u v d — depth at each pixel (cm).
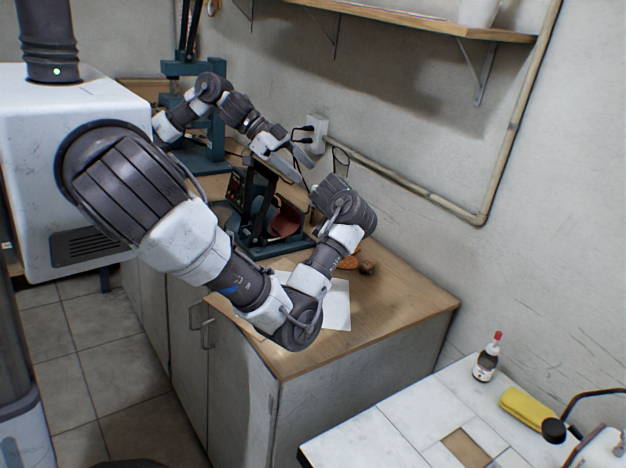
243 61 201.6
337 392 110.9
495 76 104.3
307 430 111.3
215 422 137.5
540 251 103.6
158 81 257.2
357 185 152.9
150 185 48.3
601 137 88.6
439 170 123.0
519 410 97.0
